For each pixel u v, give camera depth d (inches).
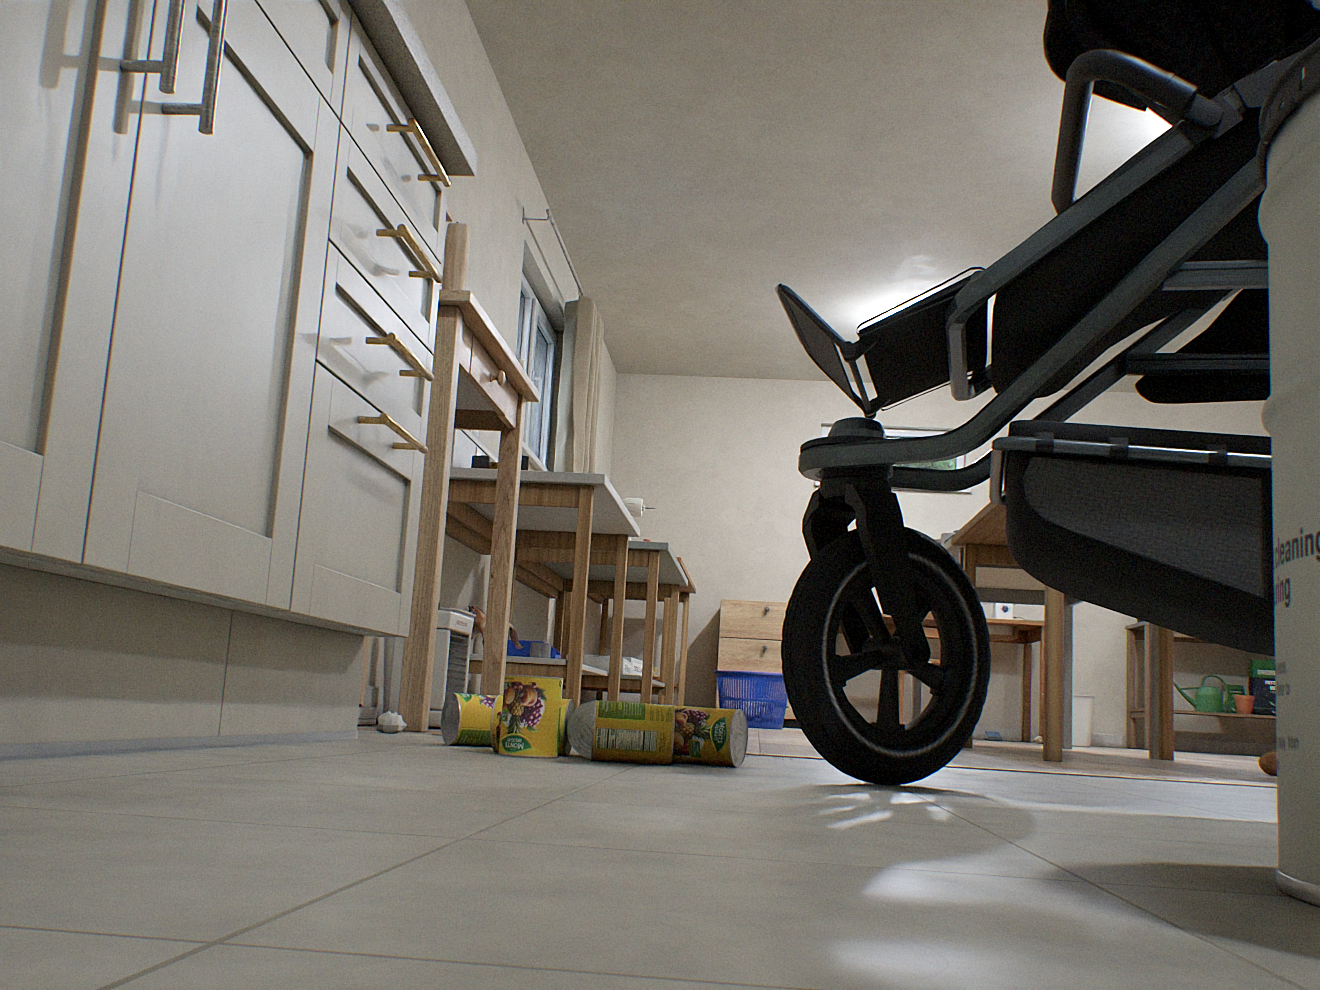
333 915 16.03
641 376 364.30
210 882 18.08
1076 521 50.84
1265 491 49.38
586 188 235.70
